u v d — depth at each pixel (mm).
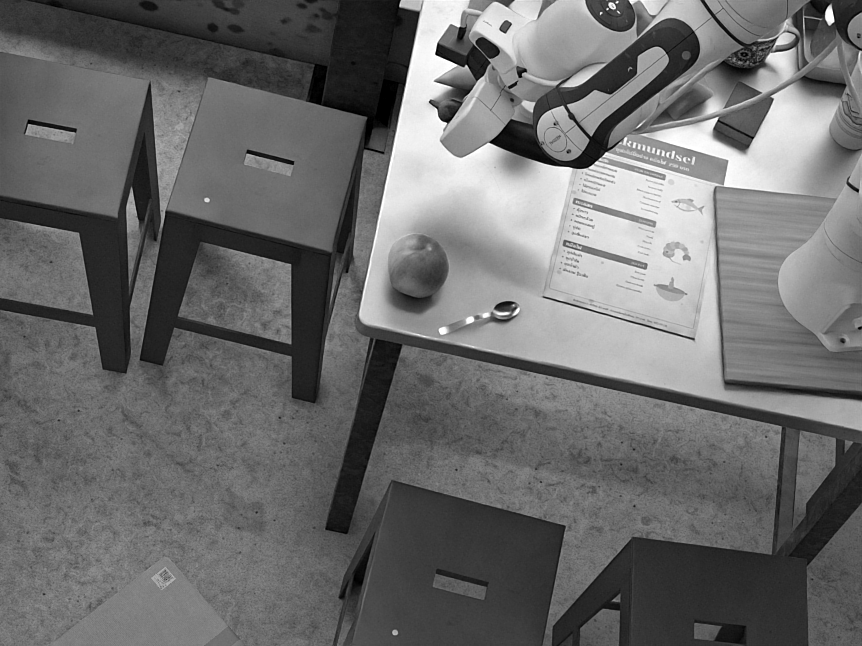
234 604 3097
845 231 2444
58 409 3211
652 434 3357
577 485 3289
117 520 3135
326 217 2935
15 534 3098
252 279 3382
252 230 2905
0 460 3153
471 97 2464
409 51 3538
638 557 2746
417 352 3363
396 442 3276
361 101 3472
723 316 2588
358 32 3304
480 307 2552
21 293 3302
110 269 2999
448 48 2425
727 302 2599
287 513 3185
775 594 2751
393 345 2612
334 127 3014
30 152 2911
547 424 3335
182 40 3599
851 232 2435
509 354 2525
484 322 2542
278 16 3511
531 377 3374
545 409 3348
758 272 2629
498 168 2660
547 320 2558
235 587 3111
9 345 3253
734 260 2632
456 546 2712
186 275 3034
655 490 3306
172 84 3550
